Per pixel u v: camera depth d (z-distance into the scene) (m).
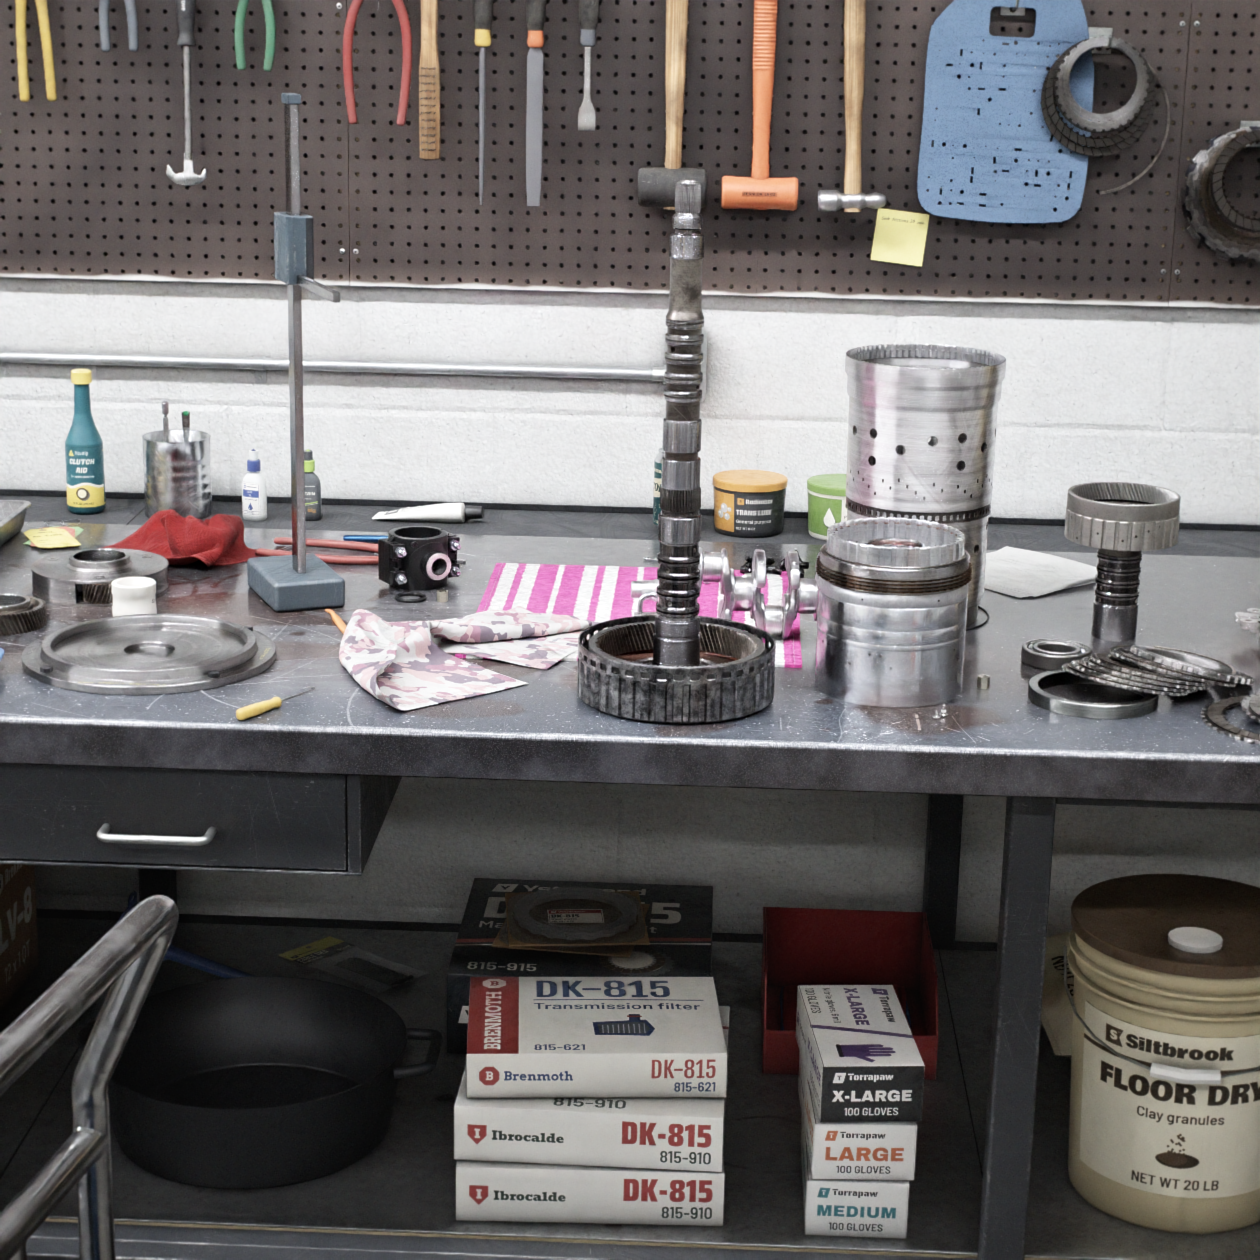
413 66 3.598
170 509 3.497
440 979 3.706
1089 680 2.927
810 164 3.610
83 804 2.764
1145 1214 3.015
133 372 3.759
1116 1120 3.006
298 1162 3.068
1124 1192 3.023
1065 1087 3.394
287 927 3.890
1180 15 3.536
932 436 3.249
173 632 3.023
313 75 3.608
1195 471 3.727
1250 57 3.542
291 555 3.299
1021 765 2.685
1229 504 3.738
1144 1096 2.972
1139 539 3.033
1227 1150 2.975
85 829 2.771
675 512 2.768
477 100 3.607
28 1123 3.232
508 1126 2.980
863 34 3.519
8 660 2.937
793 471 3.754
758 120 3.552
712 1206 2.996
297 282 3.086
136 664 2.888
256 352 3.743
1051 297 3.646
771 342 3.703
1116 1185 3.030
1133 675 2.847
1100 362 3.689
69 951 3.781
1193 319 3.666
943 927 3.846
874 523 2.927
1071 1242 2.985
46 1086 3.336
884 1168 2.965
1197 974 2.897
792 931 3.673
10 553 3.444
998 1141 2.861
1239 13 3.527
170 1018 3.346
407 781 3.916
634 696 2.743
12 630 3.042
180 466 3.644
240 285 3.716
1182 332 3.672
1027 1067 2.834
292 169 3.066
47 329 3.747
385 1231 2.984
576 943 3.484
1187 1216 3.001
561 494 3.780
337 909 3.980
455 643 3.027
